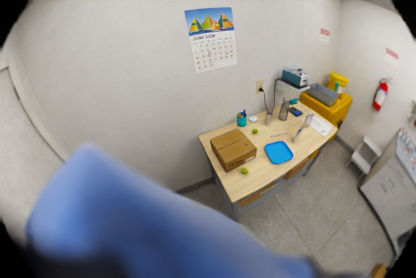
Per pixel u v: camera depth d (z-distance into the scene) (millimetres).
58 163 485
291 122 1017
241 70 865
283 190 1383
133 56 562
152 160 1073
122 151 895
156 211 57
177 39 598
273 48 822
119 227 52
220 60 766
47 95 379
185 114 927
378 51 438
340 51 1047
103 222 54
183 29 571
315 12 646
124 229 52
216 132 1068
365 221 623
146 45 555
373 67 633
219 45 699
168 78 724
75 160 88
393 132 545
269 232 1067
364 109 1013
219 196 1493
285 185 1278
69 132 598
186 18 533
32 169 243
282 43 812
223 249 53
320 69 1165
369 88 825
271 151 840
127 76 614
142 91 707
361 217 700
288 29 738
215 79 843
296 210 1159
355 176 1134
